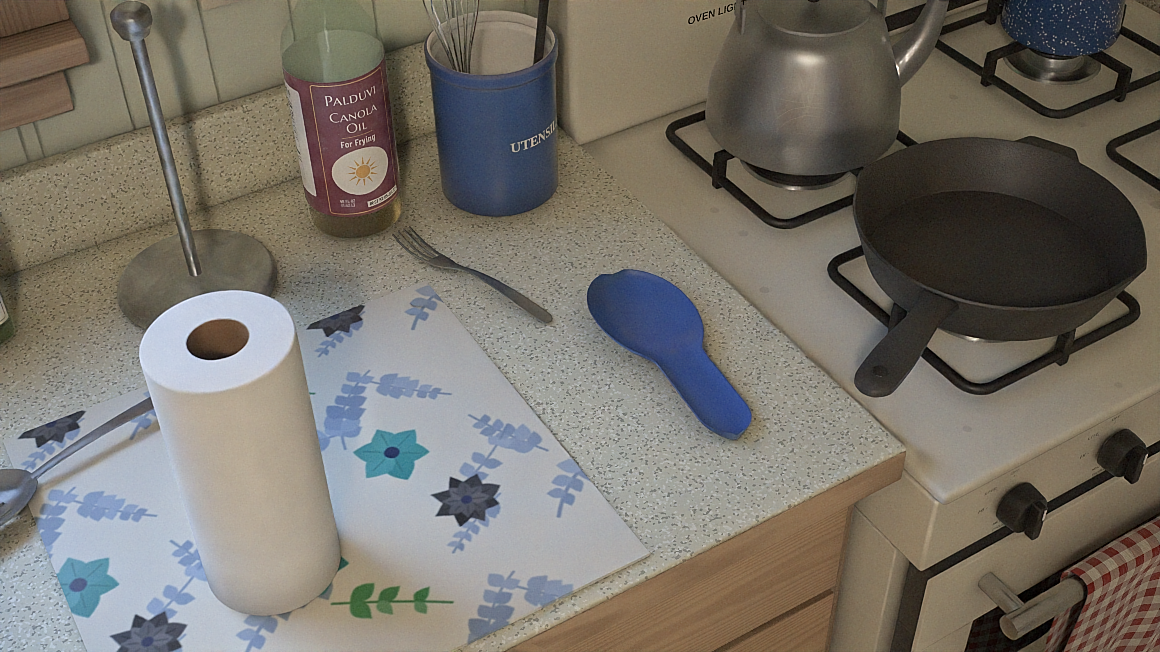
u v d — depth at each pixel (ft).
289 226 4.486
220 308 3.027
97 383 3.949
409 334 4.070
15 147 4.168
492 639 3.273
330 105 4.078
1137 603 4.274
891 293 4.017
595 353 4.011
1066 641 4.461
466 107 4.240
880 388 3.513
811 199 4.666
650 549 3.469
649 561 3.440
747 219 4.589
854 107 4.414
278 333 2.963
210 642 3.266
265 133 4.516
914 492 3.785
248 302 3.041
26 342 4.085
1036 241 4.230
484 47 4.503
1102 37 5.037
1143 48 5.370
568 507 3.563
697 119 4.963
